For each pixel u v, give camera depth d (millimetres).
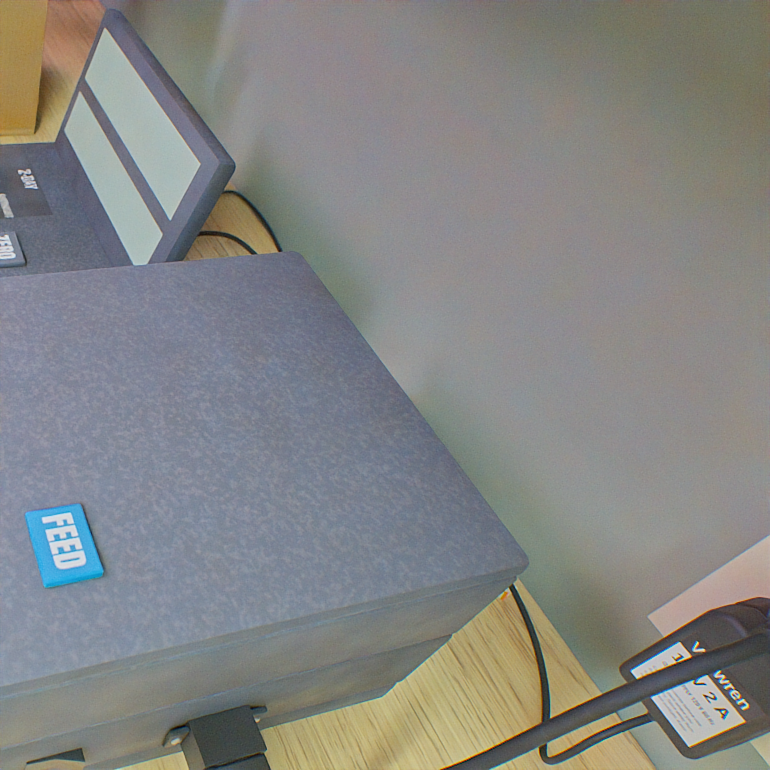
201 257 661
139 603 268
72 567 270
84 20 977
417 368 542
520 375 459
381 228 560
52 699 263
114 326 365
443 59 487
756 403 341
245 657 286
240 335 371
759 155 329
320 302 395
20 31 688
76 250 568
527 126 435
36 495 295
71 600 266
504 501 482
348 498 310
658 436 385
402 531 302
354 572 287
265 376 353
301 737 392
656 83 366
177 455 316
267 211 704
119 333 362
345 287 608
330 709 389
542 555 459
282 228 684
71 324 363
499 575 297
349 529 300
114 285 386
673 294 370
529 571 470
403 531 302
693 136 353
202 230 689
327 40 594
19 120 753
